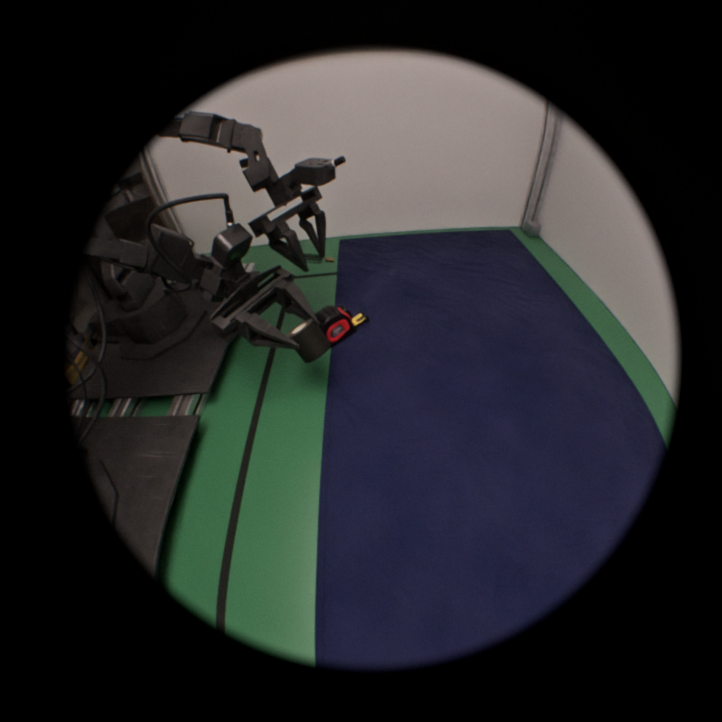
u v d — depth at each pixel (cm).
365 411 44.9
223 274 37.8
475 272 70.1
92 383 46.8
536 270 69.6
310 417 44.9
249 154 35.5
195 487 37.8
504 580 28.3
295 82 56.8
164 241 32.9
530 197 78.2
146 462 35.8
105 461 35.7
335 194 79.2
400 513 34.5
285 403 47.0
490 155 71.8
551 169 70.6
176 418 40.7
